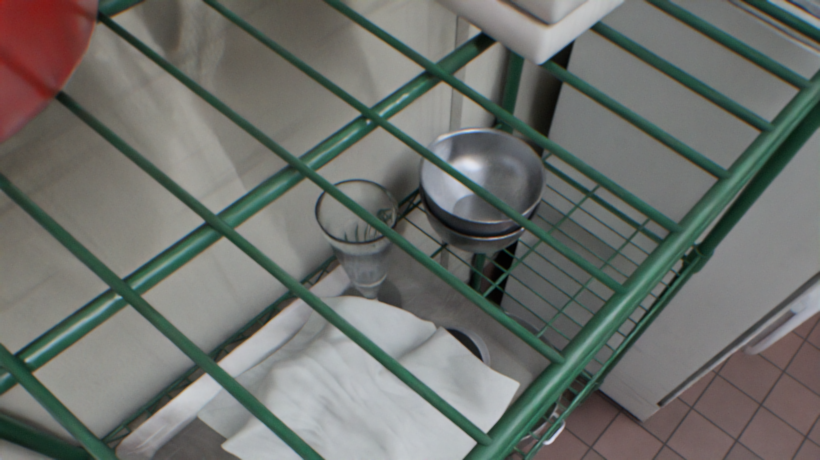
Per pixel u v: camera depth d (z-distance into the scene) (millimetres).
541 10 139
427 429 556
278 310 634
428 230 873
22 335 425
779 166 570
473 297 123
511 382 537
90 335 478
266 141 135
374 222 129
